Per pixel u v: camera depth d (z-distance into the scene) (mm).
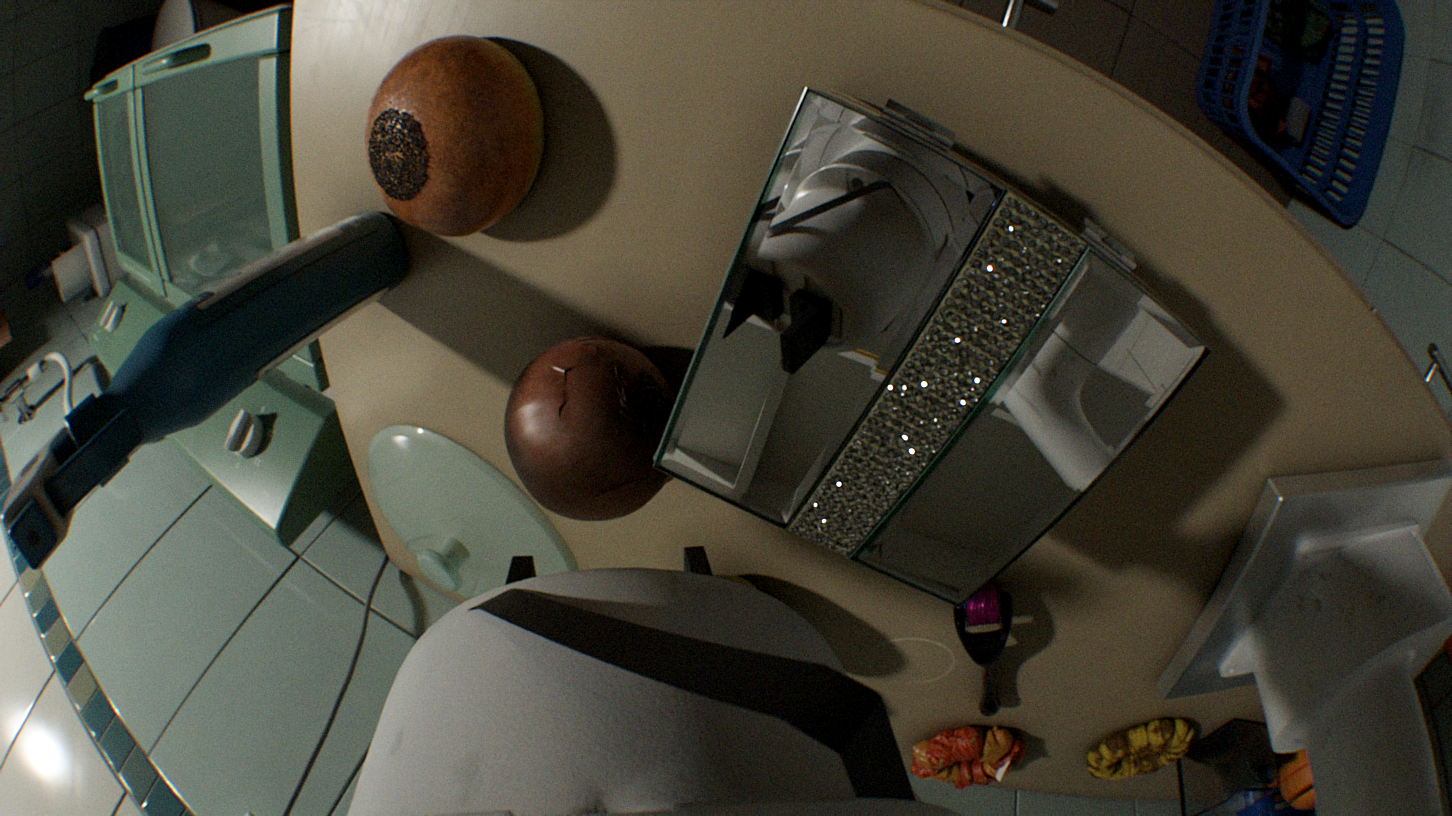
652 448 197
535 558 347
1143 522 207
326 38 171
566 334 240
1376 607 108
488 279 234
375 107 154
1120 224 144
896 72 142
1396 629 90
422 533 382
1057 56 137
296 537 406
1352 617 119
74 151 621
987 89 136
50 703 159
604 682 52
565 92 173
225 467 393
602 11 151
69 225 524
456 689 51
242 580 396
